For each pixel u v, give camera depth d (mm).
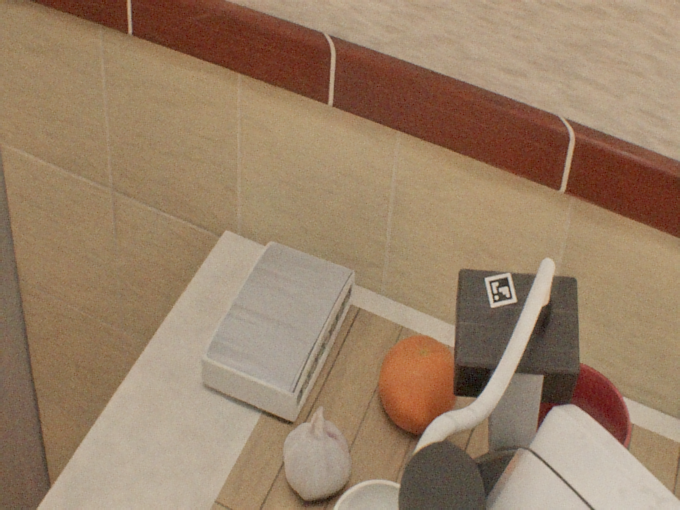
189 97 842
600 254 736
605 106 690
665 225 691
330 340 781
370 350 794
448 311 827
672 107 667
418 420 711
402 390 709
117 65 861
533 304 437
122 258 977
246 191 863
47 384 1142
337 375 773
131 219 944
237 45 784
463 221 778
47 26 876
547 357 481
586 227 731
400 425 724
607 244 730
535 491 358
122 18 823
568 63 688
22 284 1073
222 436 725
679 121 670
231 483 694
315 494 668
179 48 811
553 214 739
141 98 866
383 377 724
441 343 733
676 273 714
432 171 769
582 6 663
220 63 800
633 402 776
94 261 998
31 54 902
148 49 837
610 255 733
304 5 761
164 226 929
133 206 935
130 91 868
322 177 819
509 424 486
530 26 688
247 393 732
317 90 771
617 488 344
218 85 822
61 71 894
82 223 979
